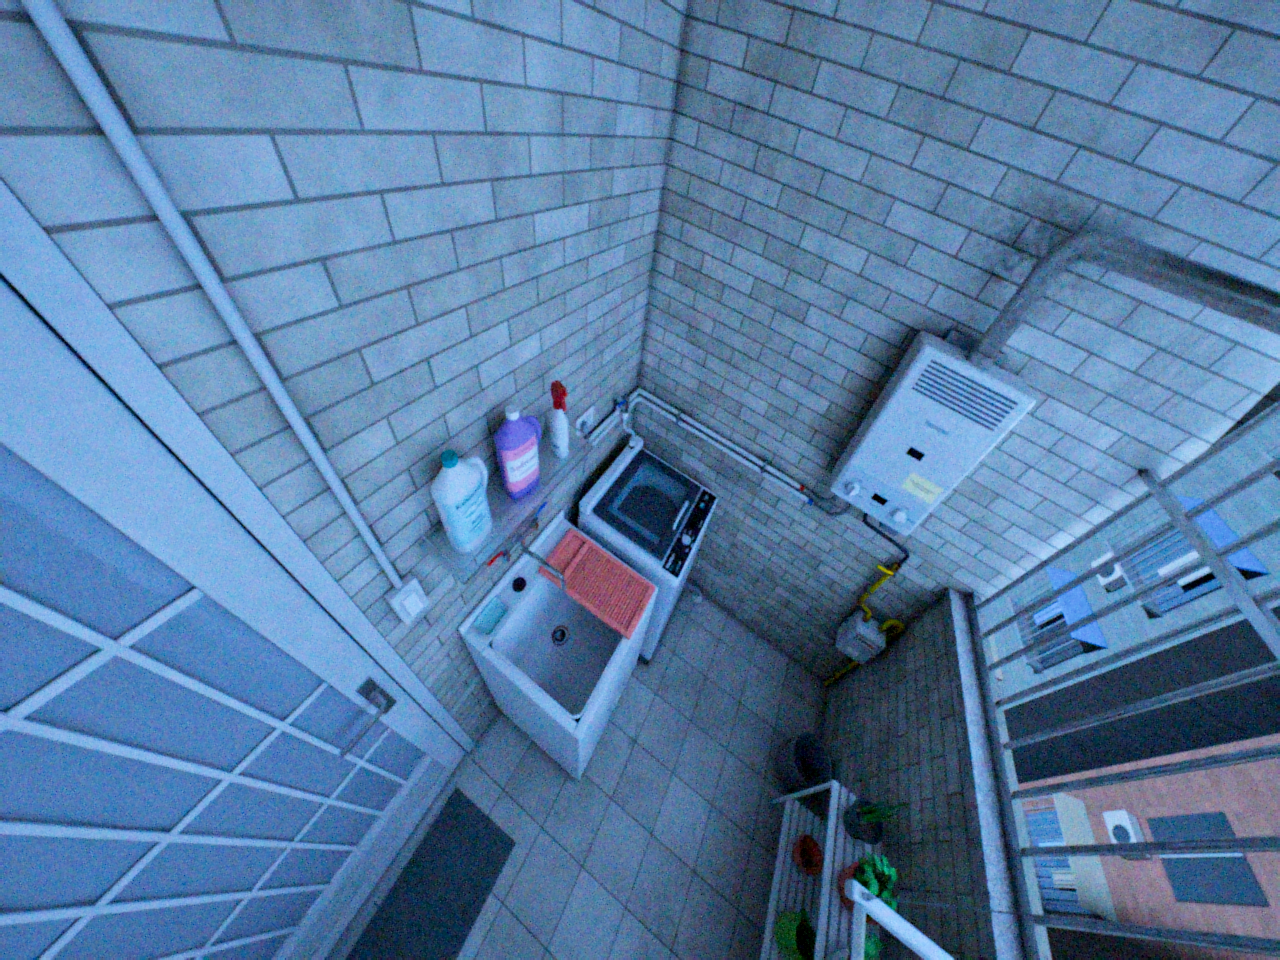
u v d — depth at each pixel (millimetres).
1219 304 730
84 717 469
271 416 522
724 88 1064
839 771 1779
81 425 376
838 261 1145
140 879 608
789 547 1882
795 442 1556
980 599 1468
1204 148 713
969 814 1049
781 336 1358
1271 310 694
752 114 1064
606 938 1432
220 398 464
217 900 755
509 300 856
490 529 956
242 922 852
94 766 497
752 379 1508
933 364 1030
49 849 485
